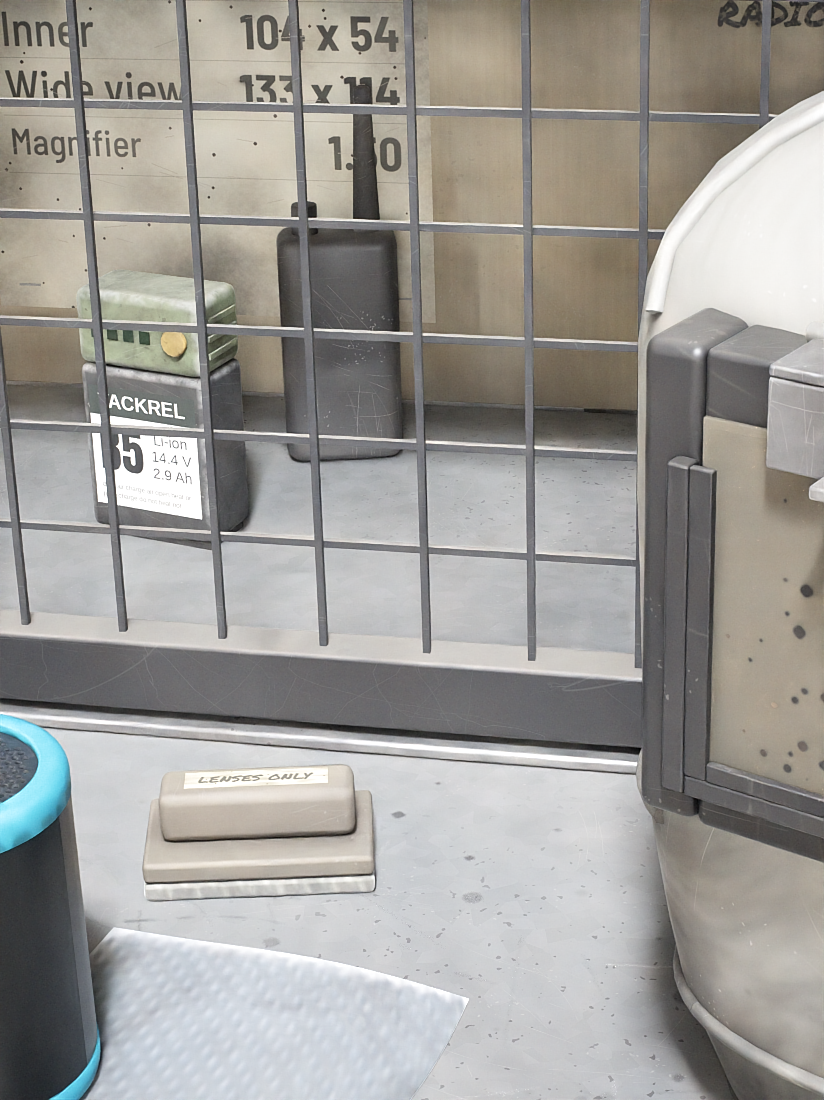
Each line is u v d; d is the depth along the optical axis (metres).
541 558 0.888
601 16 1.167
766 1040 0.664
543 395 1.254
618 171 1.197
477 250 1.229
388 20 1.189
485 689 0.902
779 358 0.558
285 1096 0.727
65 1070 0.714
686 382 0.572
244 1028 0.760
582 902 0.823
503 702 0.903
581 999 0.770
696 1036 0.750
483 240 1.226
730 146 1.179
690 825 0.652
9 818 0.671
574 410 1.265
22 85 1.244
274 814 0.832
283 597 1.054
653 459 0.586
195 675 0.927
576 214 1.210
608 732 0.899
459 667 0.901
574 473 1.175
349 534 1.115
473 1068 0.738
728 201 0.601
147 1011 0.769
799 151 0.595
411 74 0.821
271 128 1.225
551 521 1.122
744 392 0.564
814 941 0.631
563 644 1.004
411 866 0.847
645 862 0.845
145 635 0.932
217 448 1.085
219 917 0.821
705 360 0.569
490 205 1.218
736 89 1.167
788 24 1.148
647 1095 0.723
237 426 1.099
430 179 1.218
